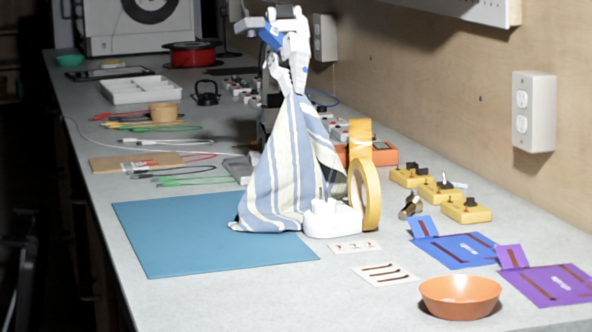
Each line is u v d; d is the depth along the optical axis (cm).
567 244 156.1
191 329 129.2
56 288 379.4
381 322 129.4
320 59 277.0
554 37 165.4
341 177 175.7
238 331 128.1
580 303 132.5
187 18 385.4
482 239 159.7
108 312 212.9
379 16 242.7
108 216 179.2
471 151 200.5
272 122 199.2
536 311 130.8
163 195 191.5
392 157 207.2
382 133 237.6
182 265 152.0
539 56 170.8
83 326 343.1
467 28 196.8
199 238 164.4
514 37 178.7
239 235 165.3
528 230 163.6
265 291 141.4
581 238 158.7
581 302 132.8
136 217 177.0
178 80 323.6
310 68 302.2
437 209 176.8
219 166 211.9
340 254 155.6
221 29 421.1
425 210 176.5
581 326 128.0
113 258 157.0
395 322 129.2
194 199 186.9
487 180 194.2
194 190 194.2
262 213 170.4
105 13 377.6
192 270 149.7
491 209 175.7
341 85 275.5
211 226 170.5
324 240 162.4
